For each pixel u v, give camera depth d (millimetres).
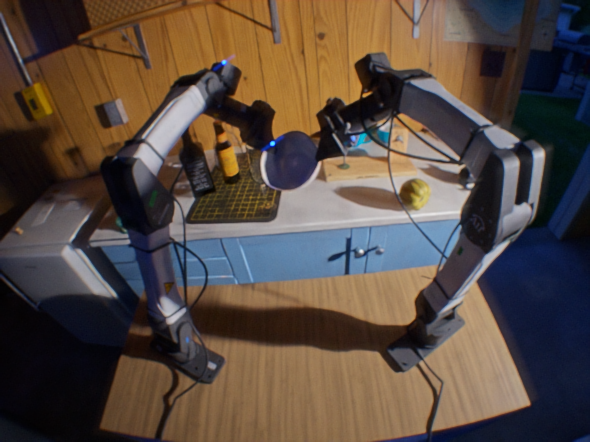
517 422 919
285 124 1174
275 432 471
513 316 1314
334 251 912
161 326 525
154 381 565
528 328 1238
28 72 933
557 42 5576
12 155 1213
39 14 780
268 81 1050
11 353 1432
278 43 945
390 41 926
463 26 853
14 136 1138
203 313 699
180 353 555
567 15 7617
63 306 1155
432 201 810
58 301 1125
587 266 1423
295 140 685
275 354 599
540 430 861
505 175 254
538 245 1642
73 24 832
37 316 1673
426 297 490
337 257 932
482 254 331
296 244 892
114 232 880
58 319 1265
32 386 1261
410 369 530
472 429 577
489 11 798
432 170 933
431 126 366
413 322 564
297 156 706
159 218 429
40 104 1002
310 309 677
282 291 727
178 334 526
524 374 1069
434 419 440
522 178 285
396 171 917
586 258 1470
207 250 905
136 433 473
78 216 1047
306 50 966
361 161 986
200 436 471
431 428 429
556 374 1017
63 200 1180
